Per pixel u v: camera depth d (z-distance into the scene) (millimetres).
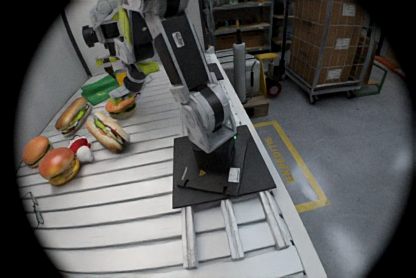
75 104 633
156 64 447
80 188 417
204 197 336
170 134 533
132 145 516
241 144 417
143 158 471
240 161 379
